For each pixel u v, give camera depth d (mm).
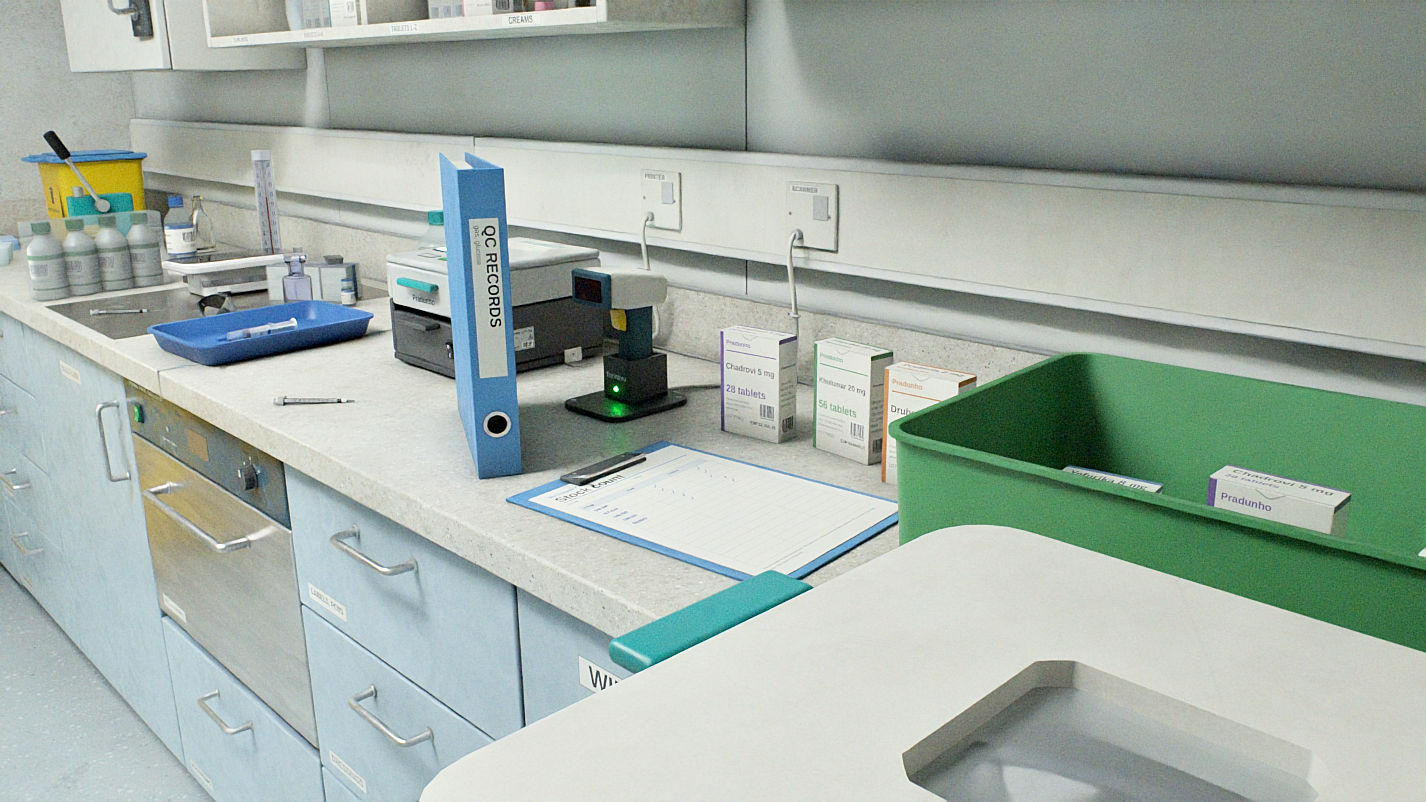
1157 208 1087
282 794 1650
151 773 2180
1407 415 796
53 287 2124
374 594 1275
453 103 1989
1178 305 1092
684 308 1644
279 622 1512
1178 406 907
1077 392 958
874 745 331
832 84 1384
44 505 2395
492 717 1132
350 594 1323
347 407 1418
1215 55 1055
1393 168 968
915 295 1358
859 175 1337
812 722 344
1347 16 969
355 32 1723
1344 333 989
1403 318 953
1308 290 1004
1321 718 341
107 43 2352
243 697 1688
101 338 1811
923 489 746
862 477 1155
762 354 1247
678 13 1380
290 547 1429
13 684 2504
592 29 1520
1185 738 353
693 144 1578
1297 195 995
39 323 2033
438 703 1217
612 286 1322
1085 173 1140
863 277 1410
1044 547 470
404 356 1618
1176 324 1134
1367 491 822
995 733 366
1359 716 342
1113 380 940
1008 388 876
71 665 2585
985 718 359
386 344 1748
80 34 2466
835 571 939
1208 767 349
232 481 1532
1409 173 960
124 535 1983
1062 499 677
